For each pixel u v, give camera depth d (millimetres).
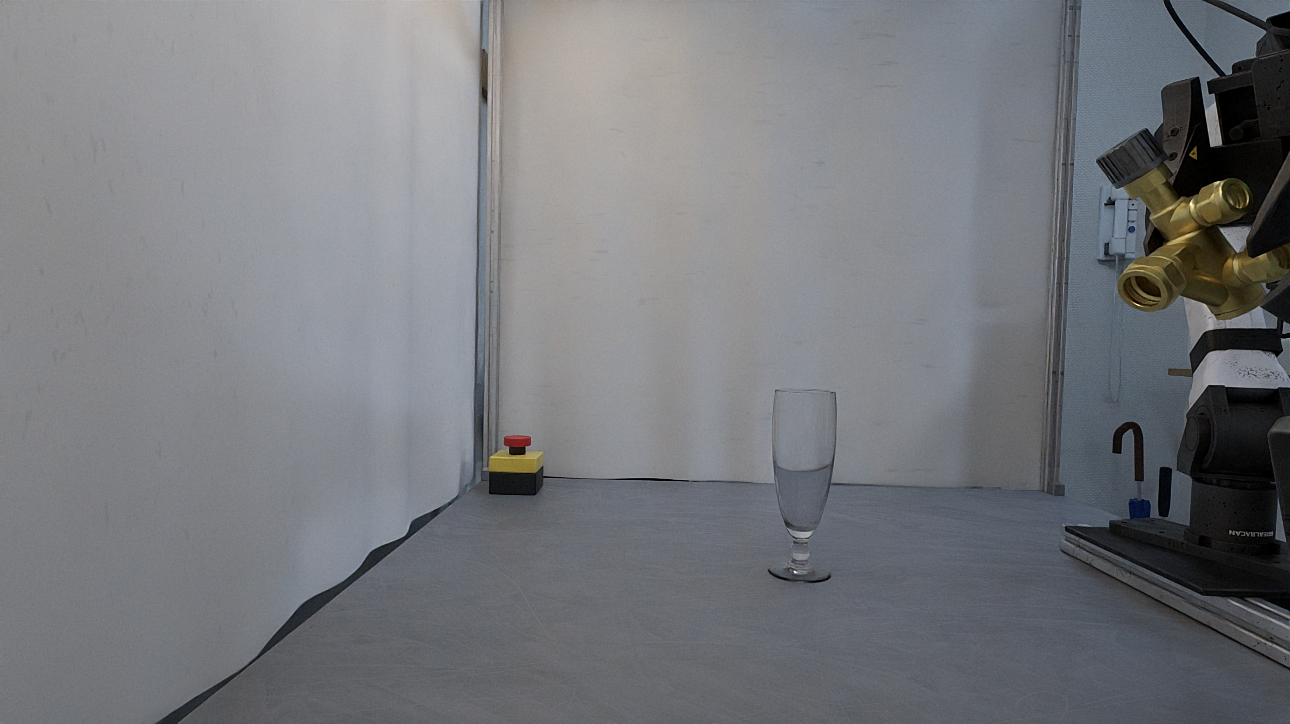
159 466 411
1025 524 924
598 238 1152
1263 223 421
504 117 1152
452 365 982
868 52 1136
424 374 895
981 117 1139
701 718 432
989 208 1147
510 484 1031
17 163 323
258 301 500
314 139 599
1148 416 2199
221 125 453
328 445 630
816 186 1152
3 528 320
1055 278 1117
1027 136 1136
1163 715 447
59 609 352
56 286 346
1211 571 624
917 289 1148
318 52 600
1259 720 444
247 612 489
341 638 534
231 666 474
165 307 412
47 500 344
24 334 329
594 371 1160
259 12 497
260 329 504
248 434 487
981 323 1156
